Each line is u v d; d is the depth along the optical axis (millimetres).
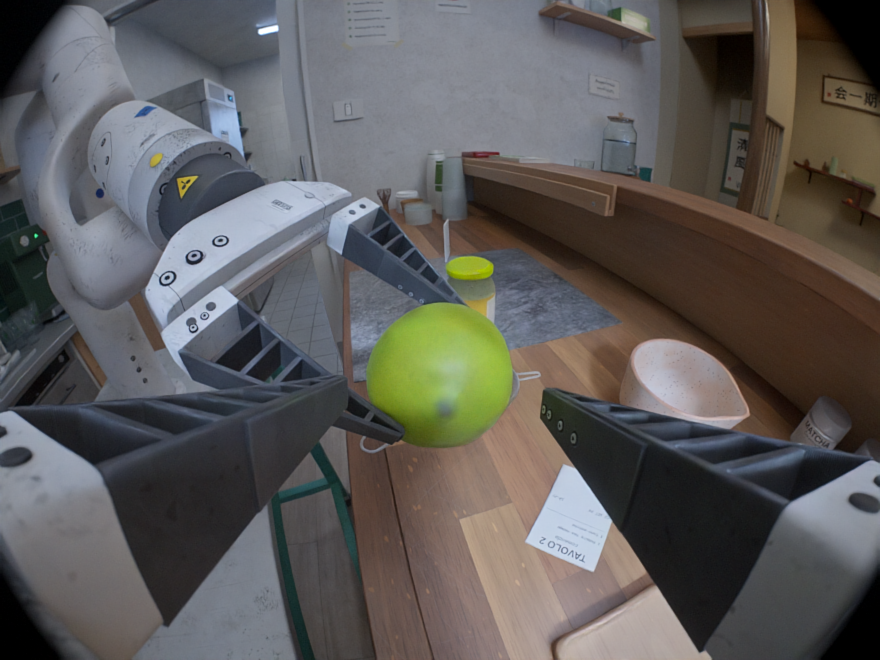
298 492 937
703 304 413
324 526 1020
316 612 741
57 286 224
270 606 195
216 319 102
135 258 166
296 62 875
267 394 64
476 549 209
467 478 265
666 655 109
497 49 991
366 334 466
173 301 95
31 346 536
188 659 131
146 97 1493
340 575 862
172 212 116
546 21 937
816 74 834
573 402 77
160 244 132
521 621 158
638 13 927
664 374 308
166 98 1351
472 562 200
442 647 147
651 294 529
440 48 951
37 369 459
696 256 408
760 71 694
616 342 417
